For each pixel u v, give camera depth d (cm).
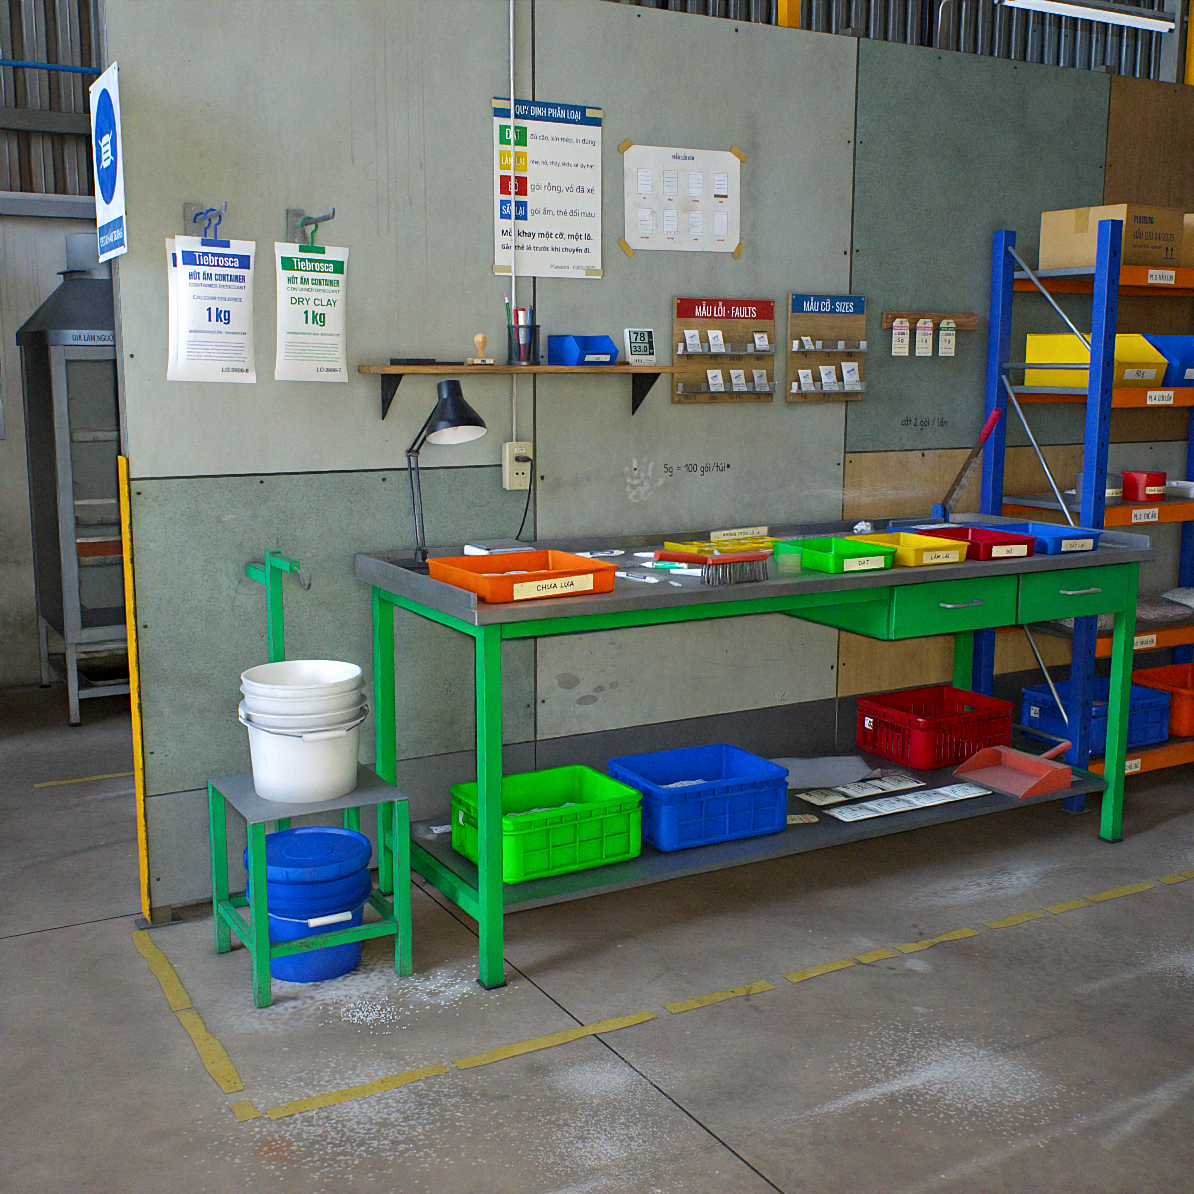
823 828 349.3
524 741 371.1
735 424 389.2
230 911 307.3
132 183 303.2
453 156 337.8
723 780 334.6
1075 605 367.8
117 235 299.3
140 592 316.8
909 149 404.8
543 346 356.9
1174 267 408.5
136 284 306.7
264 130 315.2
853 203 398.0
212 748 330.1
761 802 341.1
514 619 284.9
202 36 305.9
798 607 324.6
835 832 346.4
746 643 402.1
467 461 351.3
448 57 333.6
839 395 403.9
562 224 354.2
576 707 377.4
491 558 318.1
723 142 374.1
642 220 365.4
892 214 405.2
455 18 333.1
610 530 374.5
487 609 282.5
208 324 297.8
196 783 329.5
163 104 304.0
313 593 336.7
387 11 324.9
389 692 342.2
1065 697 452.9
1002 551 354.8
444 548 349.9
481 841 294.4
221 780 309.6
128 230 304.2
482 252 345.1
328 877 295.6
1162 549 483.5
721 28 368.7
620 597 297.3
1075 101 433.5
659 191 366.7
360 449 337.2
